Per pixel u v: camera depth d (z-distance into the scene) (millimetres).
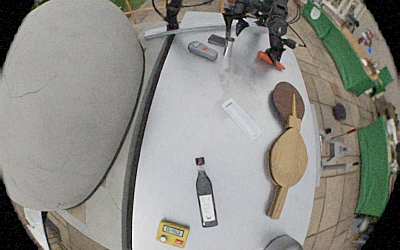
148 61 566
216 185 397
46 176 168
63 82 188
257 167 411
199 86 510
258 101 489
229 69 538
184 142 443
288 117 435
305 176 389
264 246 310
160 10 2468
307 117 466
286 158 378
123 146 440
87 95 255
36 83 128
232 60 556
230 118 467
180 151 433
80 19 191
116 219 350
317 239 916
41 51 121
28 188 115
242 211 365
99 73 277
